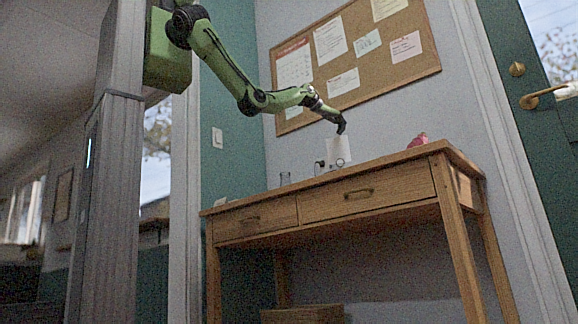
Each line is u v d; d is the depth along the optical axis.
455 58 1.635
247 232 1.471
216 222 1.604
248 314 1.805
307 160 2.052
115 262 0.880
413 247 1.579
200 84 1.991
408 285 1.559
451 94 1.613
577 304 1.206
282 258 1.938
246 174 2.084
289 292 1.943
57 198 4.354
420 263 1.547
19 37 3.088
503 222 1.385
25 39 3.117
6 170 5.982
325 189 1.274
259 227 1.435
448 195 1.009
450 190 1.008
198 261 1.641
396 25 1.852
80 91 3.957
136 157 0.996
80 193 1.062
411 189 1.079
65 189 4.252
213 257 1.576
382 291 1.625
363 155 1.830
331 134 1.984
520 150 1.400
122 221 0.915
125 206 0.931
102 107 1.000
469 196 1.230
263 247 1.795
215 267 1.570
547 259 1.265
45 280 4.048
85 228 0.927
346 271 1.757
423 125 1.665
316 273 1.861
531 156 1.376
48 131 4.793
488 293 1.368
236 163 2.043
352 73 1.962
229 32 2.335
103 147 0.942
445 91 1.633
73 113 4.399
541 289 1.260
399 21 1.846
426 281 1.517
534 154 1.371
